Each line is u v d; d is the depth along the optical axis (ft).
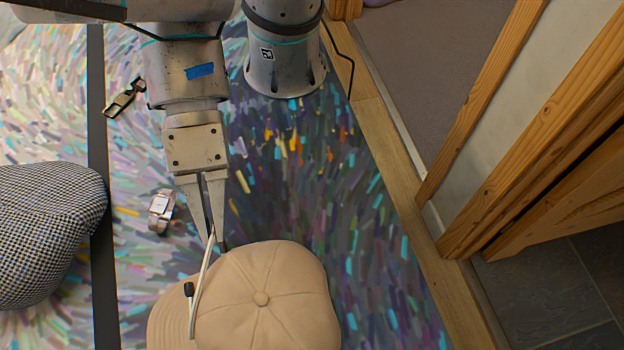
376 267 2.033
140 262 2.013
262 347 1.484
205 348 1.552
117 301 1.916
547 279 4.581
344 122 2.463
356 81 5.955
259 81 2.511
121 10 1.236
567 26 2.319
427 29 6.548
